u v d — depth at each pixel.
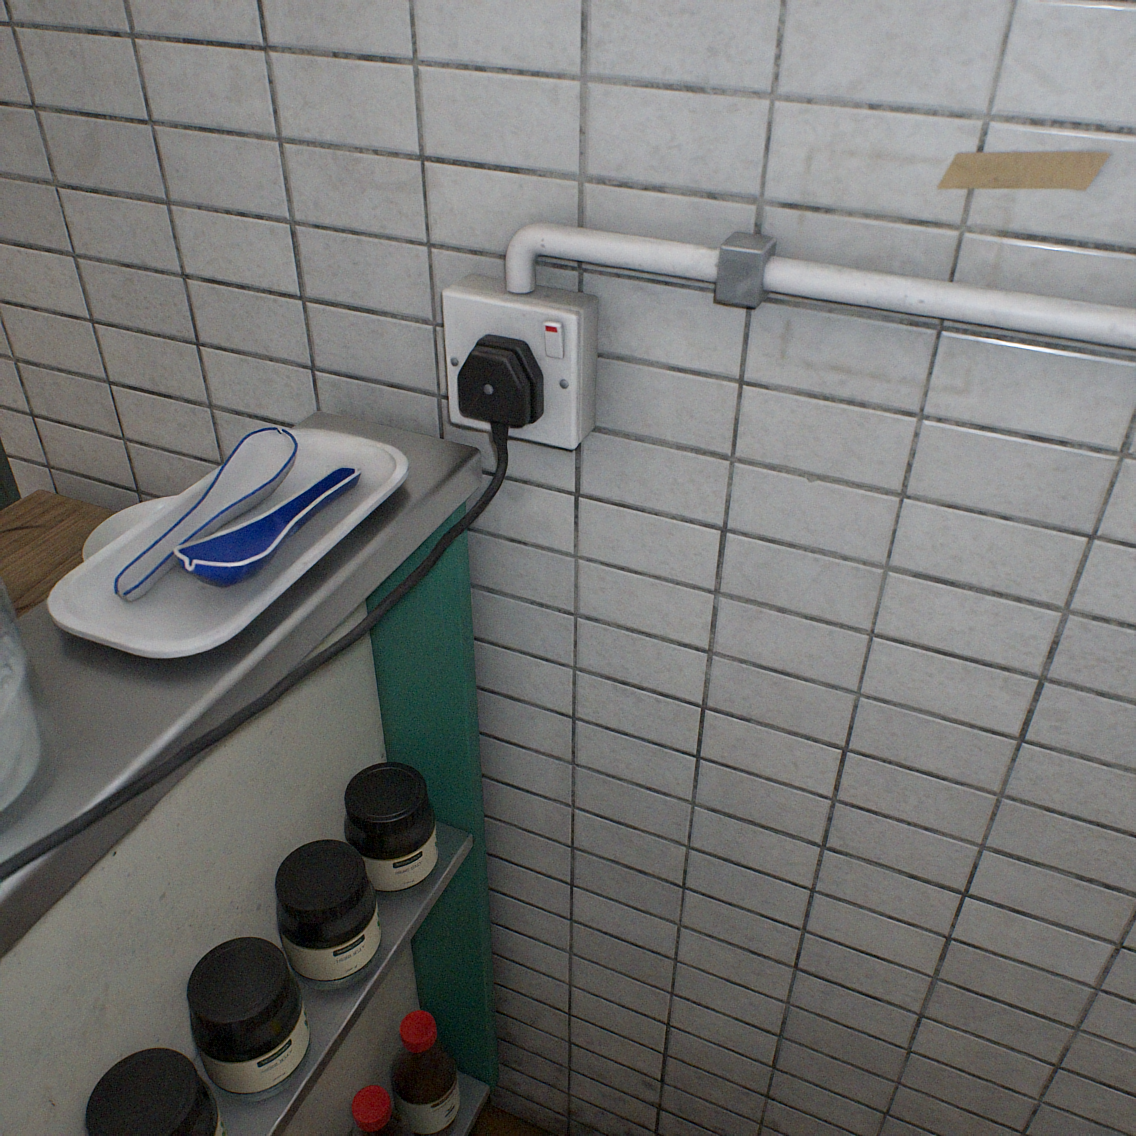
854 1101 0.913
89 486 0.896
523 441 0.678
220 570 0.505
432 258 0.633
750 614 0.677
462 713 0.800
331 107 0.607
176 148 0.668
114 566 0.547
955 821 0.698
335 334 0.696
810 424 0.589
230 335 0.735
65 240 0.752
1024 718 0.633
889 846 0.735
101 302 0.771
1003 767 0.659
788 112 0.506
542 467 0.683
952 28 0.460
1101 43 0.441
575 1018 1.031
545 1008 1.045
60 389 0.843
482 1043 1.069
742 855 0.803
